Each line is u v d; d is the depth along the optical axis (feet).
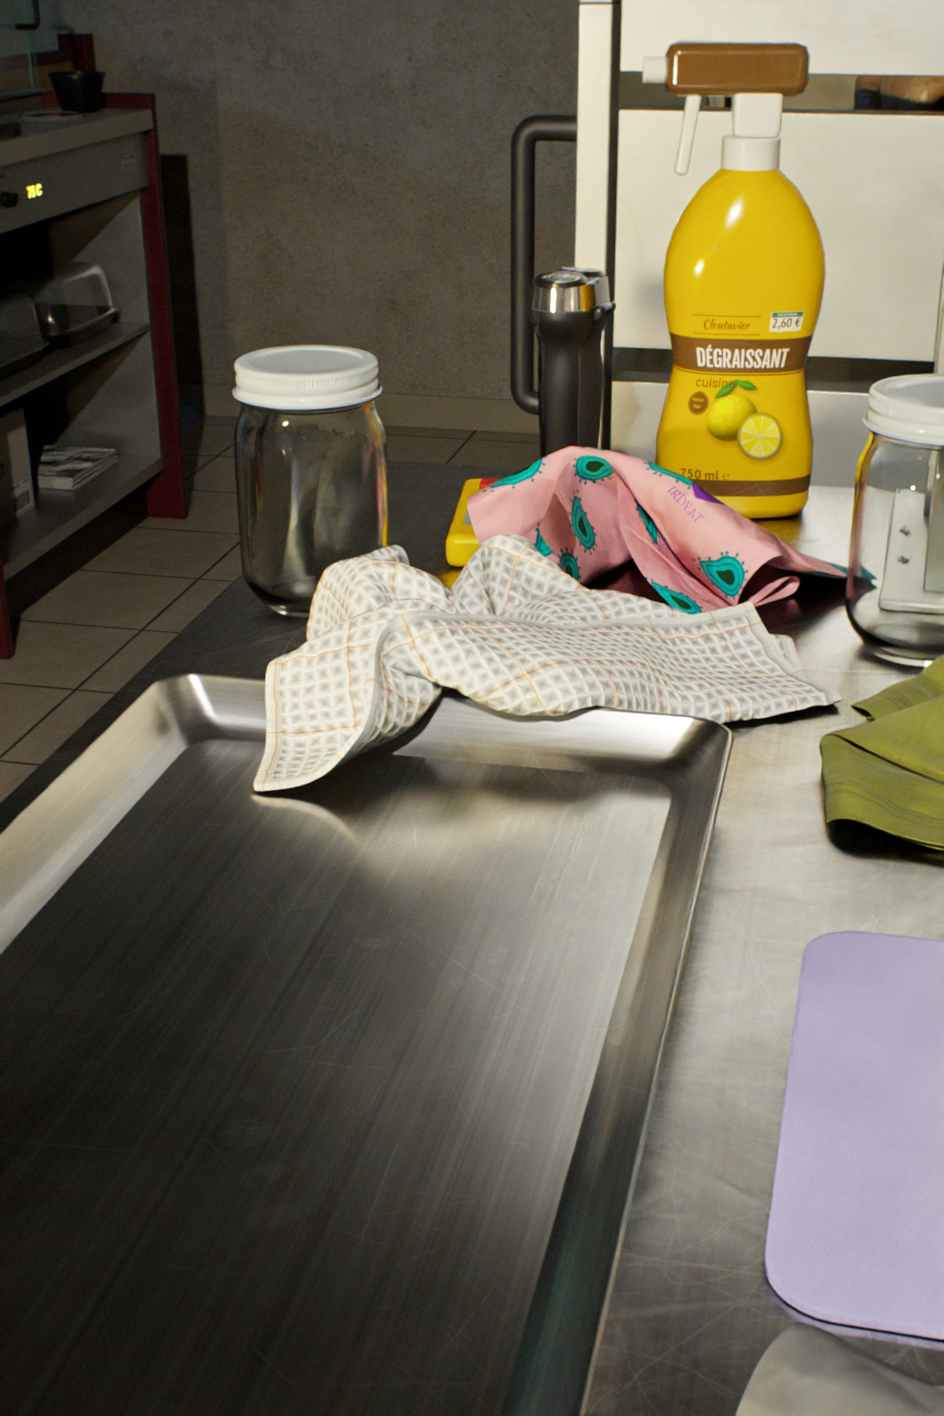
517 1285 1.490
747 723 2.590
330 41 14.398
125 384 12.699
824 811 2.329
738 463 3.435
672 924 1.966
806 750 2.504
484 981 1.925
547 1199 1.592
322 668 2.498
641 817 2.284
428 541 3.370
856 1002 1.893
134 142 11.802
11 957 1.969
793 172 3.905
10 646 10.548
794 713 2.623
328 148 14.761
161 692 2.521
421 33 14.220
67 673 10.361
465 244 14.850
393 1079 1.759
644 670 2.519
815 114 3.846
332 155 14.779
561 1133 1.680
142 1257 1.522
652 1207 1.602
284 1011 1.870
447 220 14.799
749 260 3.274
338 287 15.239
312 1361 1.411
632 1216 1.590
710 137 3.912
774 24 3.789
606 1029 1.840
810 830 2.279
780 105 3.221
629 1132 1.599
